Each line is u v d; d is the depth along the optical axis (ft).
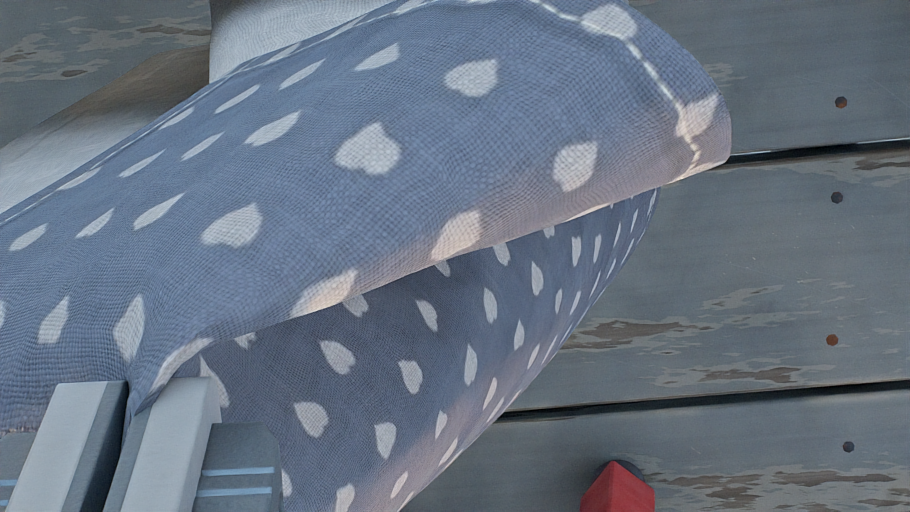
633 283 3.820
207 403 0.657
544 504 3.919
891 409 3.817
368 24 0.840
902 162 3.727
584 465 3.896
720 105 0.767
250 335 0.851
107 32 3.824
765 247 3.782
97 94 1.336
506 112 0.727
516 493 3.920
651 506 3.709
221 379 0.798
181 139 0.840
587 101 0.738
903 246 3.757
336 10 1.017
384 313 0.977
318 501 0.846
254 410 0.811
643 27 0.760
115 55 3.831
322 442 0.859
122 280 0.702
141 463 0.612
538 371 1.348
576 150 0.736
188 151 0.802
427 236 0.707
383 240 0.697
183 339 0.653
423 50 0.761
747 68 3.721
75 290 0.725
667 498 3.893
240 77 0.919
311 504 0.837
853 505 3.860
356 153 0.711
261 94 0.828
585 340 3.850
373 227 0.696
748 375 3.833
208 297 0.664
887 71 3.698
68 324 0.712
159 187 0.768
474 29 0.763
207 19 3.801
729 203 3.773
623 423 3.872
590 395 3.870
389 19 0.824
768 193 3.762
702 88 0.760
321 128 0.731
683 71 0.756
